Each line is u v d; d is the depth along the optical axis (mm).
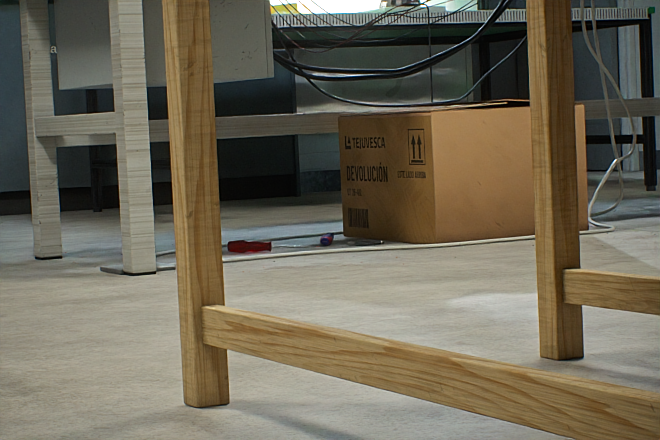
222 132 4560
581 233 4294
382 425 1785
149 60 3904
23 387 2172
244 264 3894
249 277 3561
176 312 2960
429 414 1837
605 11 6138
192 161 1932
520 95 9053
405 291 3130
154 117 6956
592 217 4962
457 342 2402
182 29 1921
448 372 1442
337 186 7581
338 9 7165
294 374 2172
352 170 4582
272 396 2007
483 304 2859
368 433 1744
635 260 3533
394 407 1892
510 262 3623
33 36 4285
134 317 2913
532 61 2184
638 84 8205
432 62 4844
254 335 1808
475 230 4206
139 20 3709
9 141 6717
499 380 1369
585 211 4343
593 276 2115
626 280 2054
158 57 3914
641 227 4468
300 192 7218
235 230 5143
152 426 1844
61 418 1924
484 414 1394
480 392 1397
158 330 2711
